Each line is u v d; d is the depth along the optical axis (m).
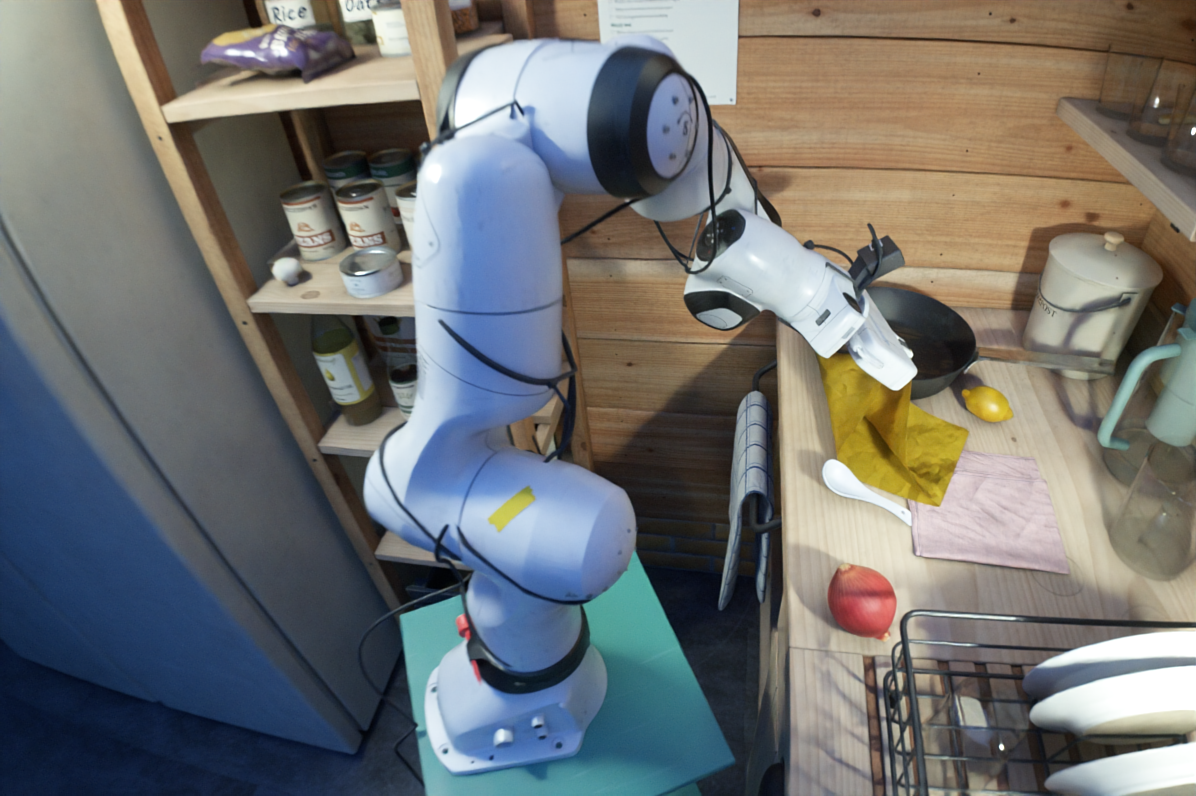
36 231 0.673
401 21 0.780
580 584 0.489
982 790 0.532
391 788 1.426
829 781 0.575
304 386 1.222
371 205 0.963
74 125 0.705
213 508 1.000
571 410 0.516
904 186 1.032
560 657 0.651
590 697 0.729
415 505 0.521
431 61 0.679
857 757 0.590
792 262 0.715
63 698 1.596
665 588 1.797
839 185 1.051
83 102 0.712
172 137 0.787
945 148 0.980
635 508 1.690
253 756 1.486
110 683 1.535
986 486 0.822
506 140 0.425
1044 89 0.892
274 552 1.155
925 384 0.918
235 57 0.736
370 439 1.159
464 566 1.341
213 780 1.439
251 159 1.031
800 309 0.744
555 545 0.484
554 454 0.530
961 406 0.947
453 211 0.408
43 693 1.604
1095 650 0.470
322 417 1.285
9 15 0.576
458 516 0.510
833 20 0.891
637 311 1.282
